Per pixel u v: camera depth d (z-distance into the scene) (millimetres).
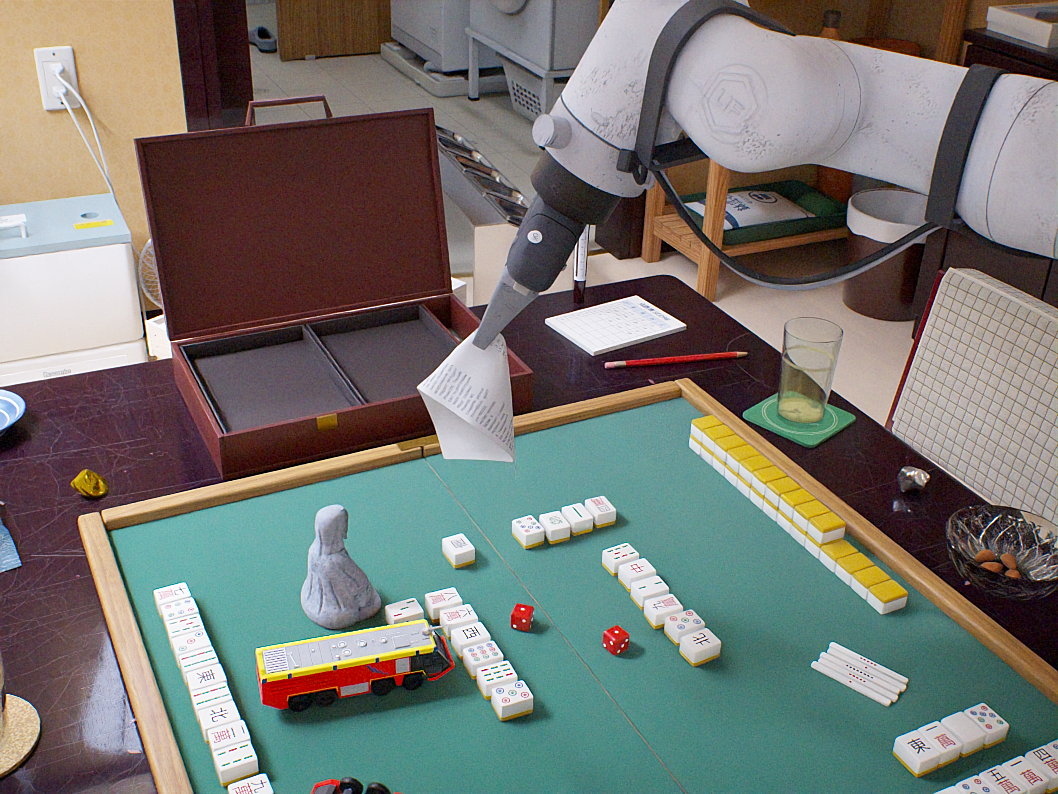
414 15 4543
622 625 966
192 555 1029
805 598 1003
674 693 900
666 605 964
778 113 632
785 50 639
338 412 1174
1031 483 1368
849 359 2678
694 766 837
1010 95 611
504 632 954
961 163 656
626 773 830
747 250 2894
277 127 1296
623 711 883
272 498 1107
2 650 935
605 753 845
